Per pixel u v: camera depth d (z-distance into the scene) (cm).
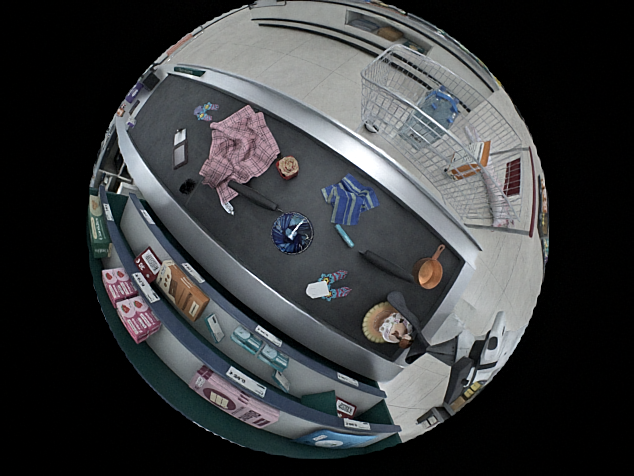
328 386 41.7
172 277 39.0
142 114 60.0
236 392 21.8
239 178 56.3
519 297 138.4
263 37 151.9
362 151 58.0
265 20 134.9
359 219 57.3
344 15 98.4
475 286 140.6
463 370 16.0
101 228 21.4
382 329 48.5
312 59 149.2
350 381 42.4
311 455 15.1
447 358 26.6
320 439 20.3
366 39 125.4
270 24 148.4
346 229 57.3
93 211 18.7
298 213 53.4
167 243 44.8
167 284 39.0
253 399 22.5
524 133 148.0
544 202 115.6
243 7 148.3
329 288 56.2
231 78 59.5
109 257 24.2
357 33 121.8
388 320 49.0
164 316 24.3
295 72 148.5
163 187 55.5
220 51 151.8
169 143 58.8
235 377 24.0
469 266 53.5
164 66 61.8
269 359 38.0
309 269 56.9
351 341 53.1
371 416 36.9
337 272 56.8
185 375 23.3
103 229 22.3
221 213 57.6
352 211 55.7
